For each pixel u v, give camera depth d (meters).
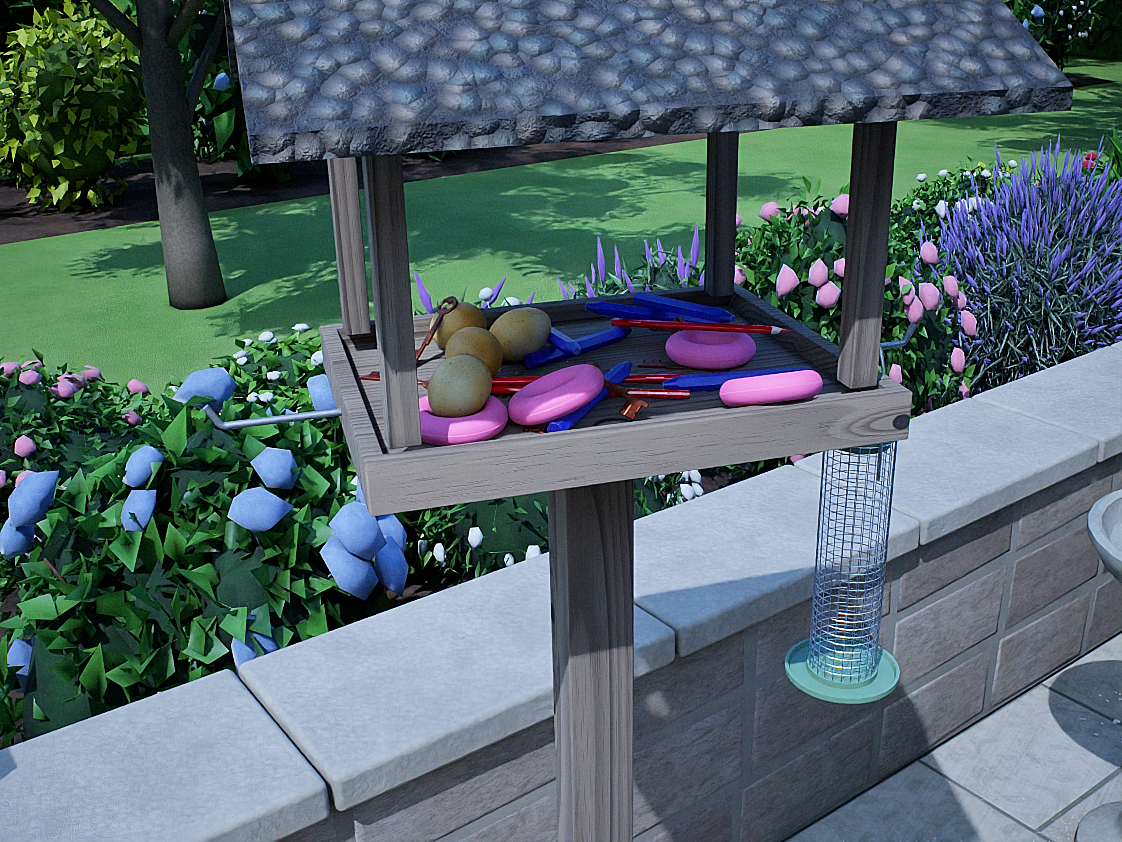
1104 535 1.939
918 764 2.514
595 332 1.063
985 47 0.737
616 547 0.988
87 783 1.560
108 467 2.158
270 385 3.727
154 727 1.673
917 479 2.382
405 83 0.642
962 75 0.714
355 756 1.604
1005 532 2.470
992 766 2.500
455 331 0.995
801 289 2.719
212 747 1.628
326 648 1.856
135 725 1.678
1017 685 2.707
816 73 0.695
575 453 0.797
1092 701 2.700
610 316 1.032
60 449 2.484
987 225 3.432
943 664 2.481
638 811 2.007
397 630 1.901
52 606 2.003
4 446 2.517
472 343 0.902
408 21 0.679
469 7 0.695
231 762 1.597
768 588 2.002
